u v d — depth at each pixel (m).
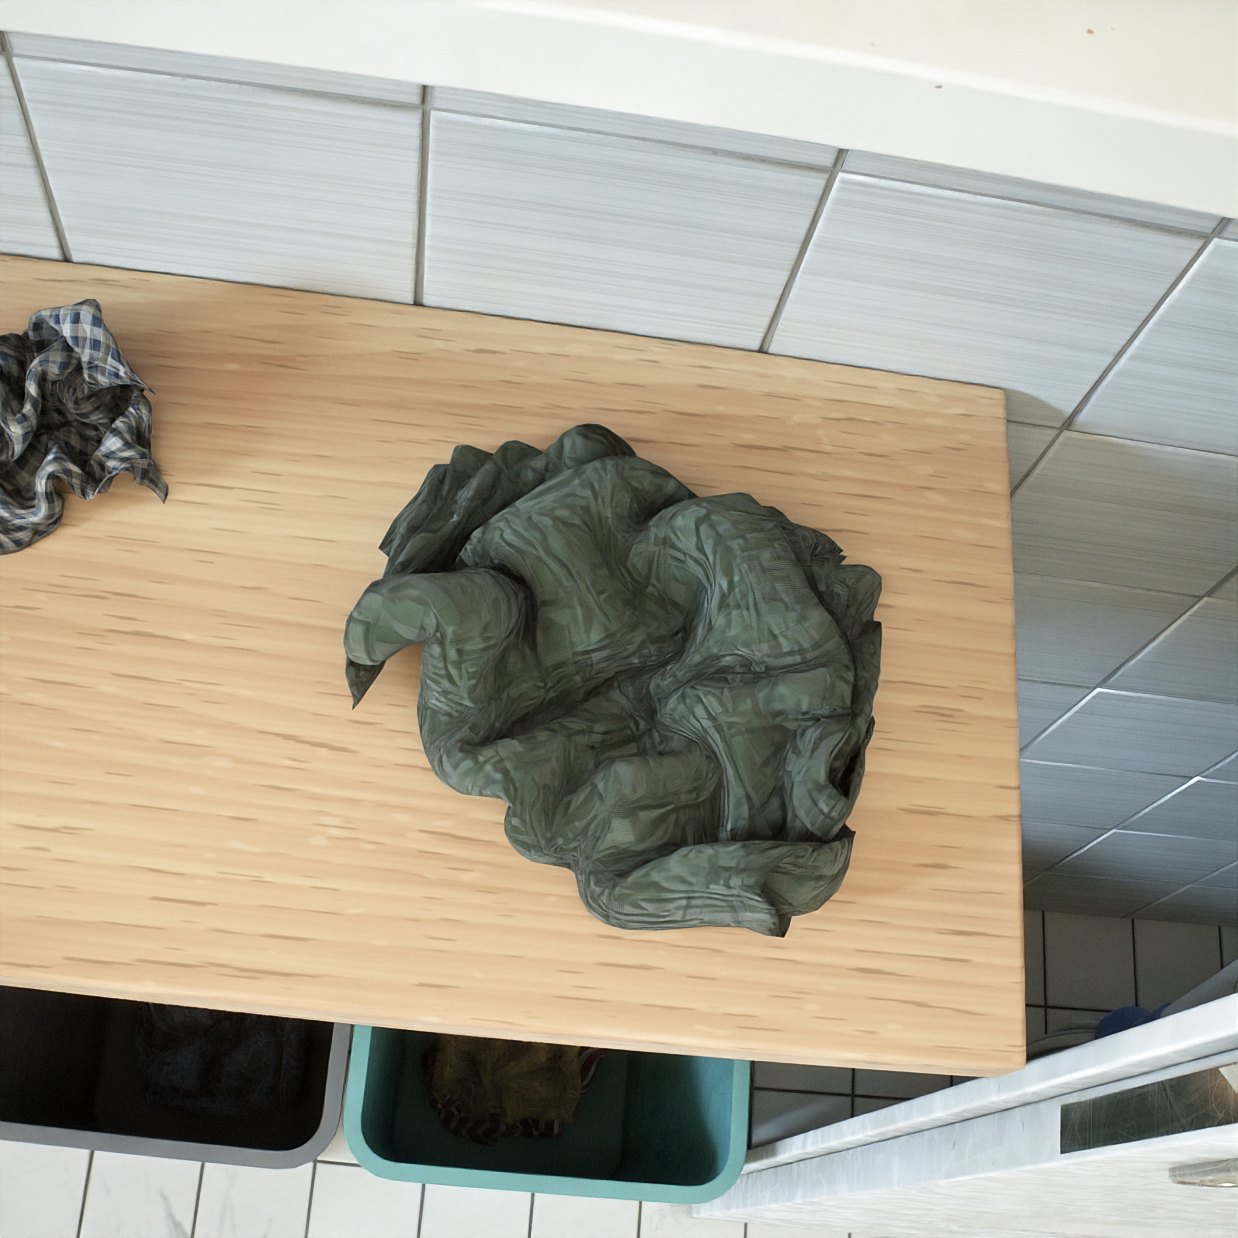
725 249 0.611
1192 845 1.339
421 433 0.631
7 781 0.550
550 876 0.567
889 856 0.590
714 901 0.528
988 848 0.597
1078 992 1.566
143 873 0.545
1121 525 0.800
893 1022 0.565
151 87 0.541
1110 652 0.956
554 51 0.215
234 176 0.586
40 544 0.588
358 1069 1.024
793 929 0.573
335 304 0.649
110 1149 0.979
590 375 0.654
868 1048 0.560
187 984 0.532
